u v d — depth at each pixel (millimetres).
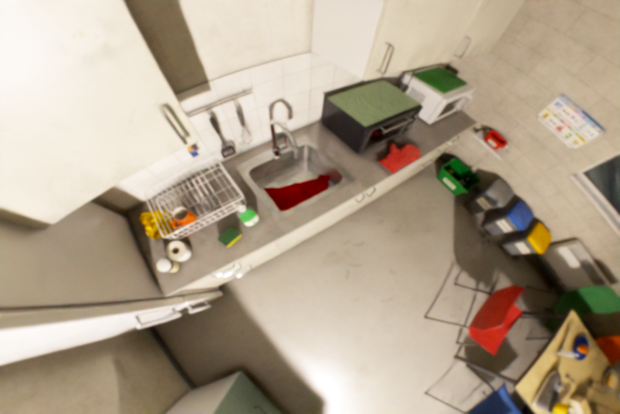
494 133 1522
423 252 1821
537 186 1422
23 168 287
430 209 2017
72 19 168
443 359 1346
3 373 342
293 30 685
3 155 238
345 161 1197
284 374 1344
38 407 350
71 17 165
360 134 1059
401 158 1181
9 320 221
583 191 1039
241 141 1137
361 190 1115
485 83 1342
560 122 1000
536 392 632
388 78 1287
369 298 1647
